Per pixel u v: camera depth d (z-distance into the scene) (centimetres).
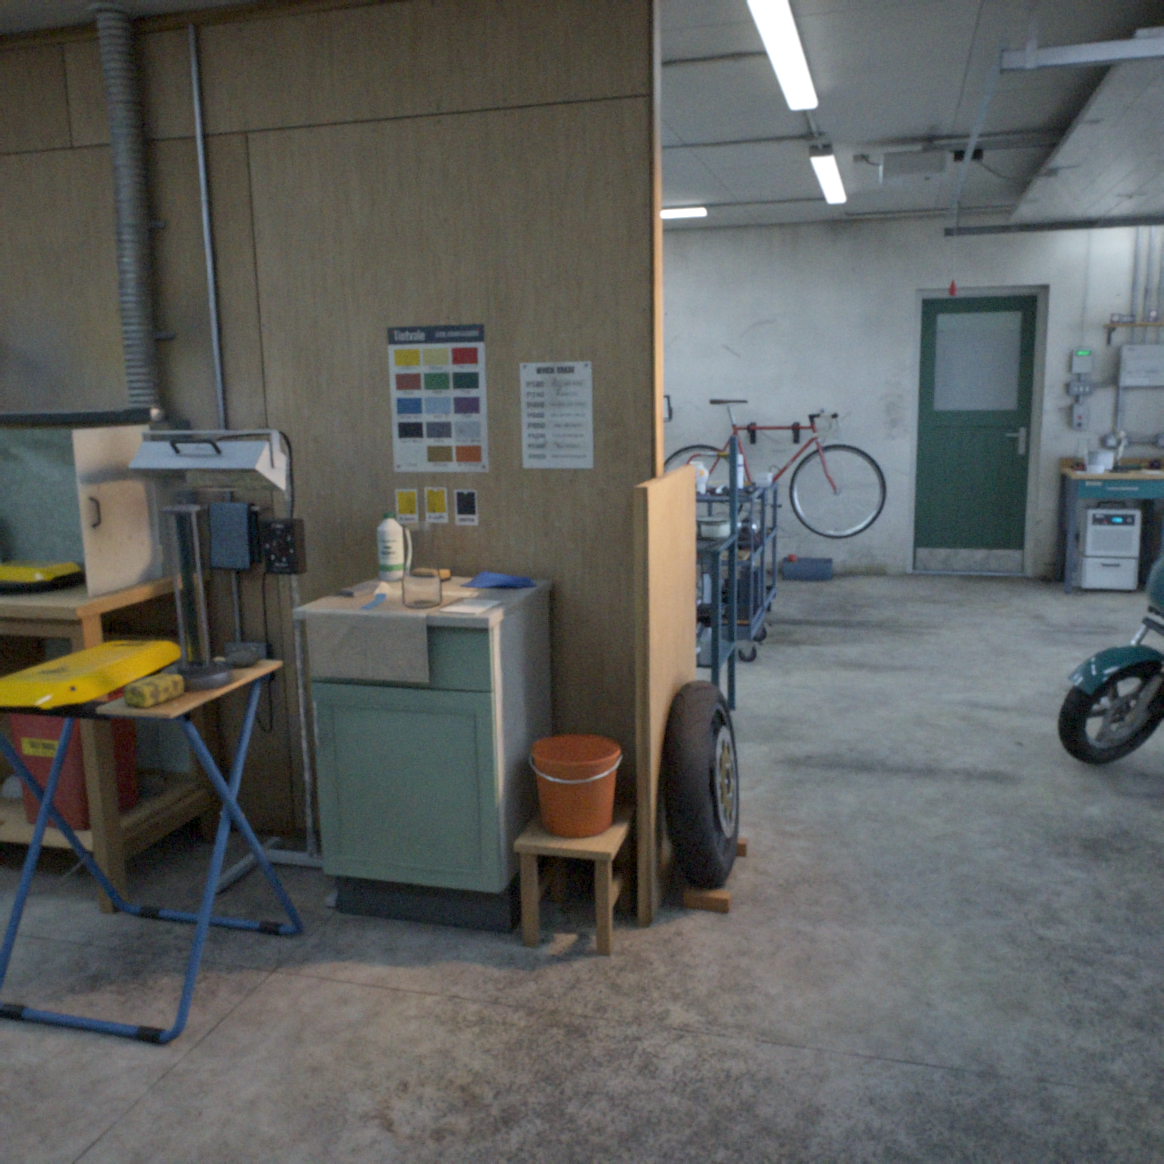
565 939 293.6
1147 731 411.1
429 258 313.8
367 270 319.6
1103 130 426.4
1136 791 388.4
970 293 775.8
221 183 327.3
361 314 322.5
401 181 312.1
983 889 317.2
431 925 302.6
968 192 673.3
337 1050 246.6
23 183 345.7
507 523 321.6
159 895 323.8
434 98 305.3
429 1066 240.2
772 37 340.0
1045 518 778.1
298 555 316.2
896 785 398.6
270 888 326.9
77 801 316.6
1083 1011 255.8
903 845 347.8
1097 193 578.5
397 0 303.0
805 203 703.7
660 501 292.2
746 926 298.6
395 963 283.1
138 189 325.3
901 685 526.3
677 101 437.7
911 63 391.0
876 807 378.7
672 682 316.1
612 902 289.6
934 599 724.6
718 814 307.5
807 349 802.0
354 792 293.6
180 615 259.9
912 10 333.9
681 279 817.8
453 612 275.0
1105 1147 211.0
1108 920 297.9
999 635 622.1
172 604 358.3
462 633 276.7
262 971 280.6
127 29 318.1
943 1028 250.3
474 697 278.9
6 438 342.6
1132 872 326.0
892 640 615.5
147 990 272.8
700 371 825.9
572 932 297.2
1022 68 319.9
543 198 301.9
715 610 439.5
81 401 354.1
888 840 351.8
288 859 340.6
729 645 480.3
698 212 699.1
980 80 415.6
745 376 817.5
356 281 321.1
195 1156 213.5
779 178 612.7
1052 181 539.0
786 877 327.2
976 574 809.1
